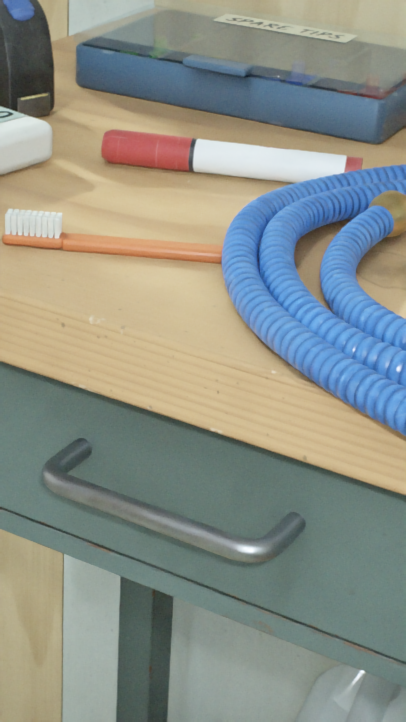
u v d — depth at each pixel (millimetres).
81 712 1461
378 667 639
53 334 617
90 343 608
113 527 687
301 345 558
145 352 595
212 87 855
